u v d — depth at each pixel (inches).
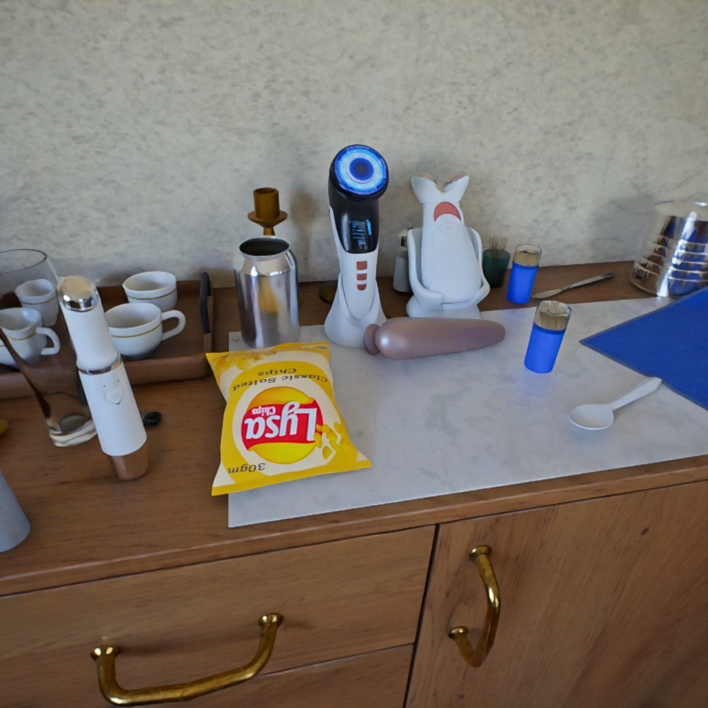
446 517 14.85
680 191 29.53
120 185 23.10
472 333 21.11
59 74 20.36
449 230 22.91
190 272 26.07
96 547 13.20
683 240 25.14
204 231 25.05
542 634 20.75
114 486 14.97
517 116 25.12
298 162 24.16
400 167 25.31
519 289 25.56
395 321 19.81
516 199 27.62
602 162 27.47
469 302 23.02
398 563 15.67
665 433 17.45
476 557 16.02
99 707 16.69
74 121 21.35
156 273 23.20
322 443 15.76
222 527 13.82
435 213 23.03
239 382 16.48
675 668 26.47
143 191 23.44
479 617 18.77
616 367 20.92
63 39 19.77
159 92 21.41
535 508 15.63
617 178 28.20
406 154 25.02
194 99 21.81
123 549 13.17
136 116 21.72
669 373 20.51
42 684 15.27
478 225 28.02
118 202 23.48
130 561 13.03
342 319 21.42
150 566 13.31
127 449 14.32
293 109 22.84
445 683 21.45
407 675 20.25
